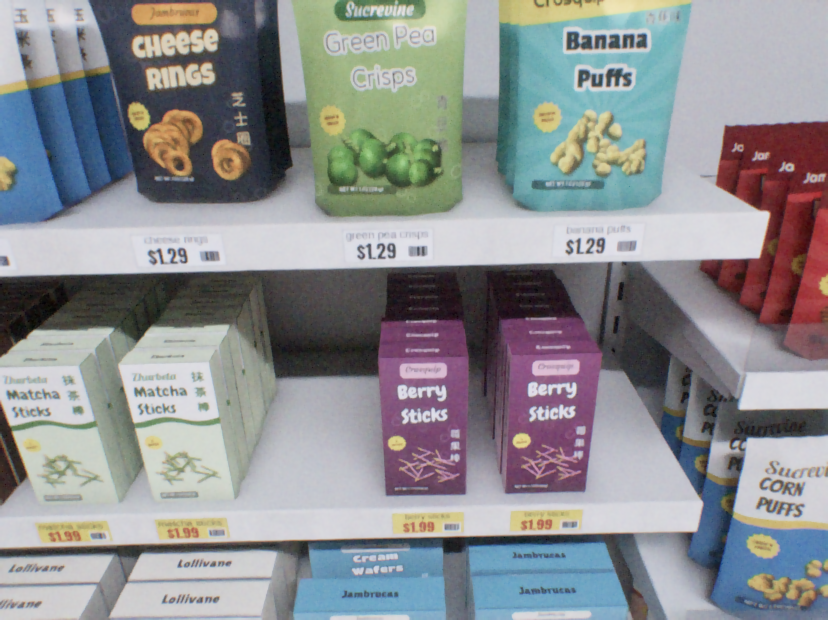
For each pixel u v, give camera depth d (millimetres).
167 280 821
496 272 702
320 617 675
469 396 754
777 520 634
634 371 887
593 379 546
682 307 645
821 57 708
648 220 462
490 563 726
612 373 794
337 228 463
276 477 631
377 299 835
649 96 447
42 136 501
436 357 535
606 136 455
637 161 465
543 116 455
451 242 469
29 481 636
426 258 474
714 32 696
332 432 696
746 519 648
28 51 479
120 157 603
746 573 669
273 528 592
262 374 713
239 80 485
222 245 468
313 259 474
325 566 776
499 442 619
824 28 695
